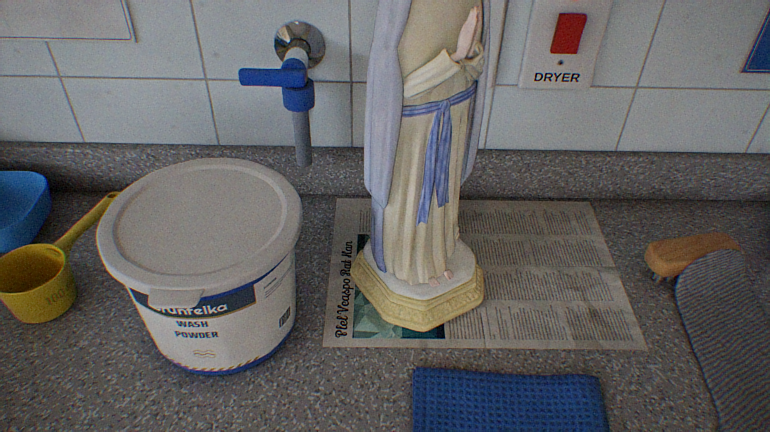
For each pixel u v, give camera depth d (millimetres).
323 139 669
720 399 504
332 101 637
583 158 669
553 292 595
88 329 548
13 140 667
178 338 472
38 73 613
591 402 495
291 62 541
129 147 662
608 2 557
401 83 414
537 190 698
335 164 671
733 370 527
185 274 429
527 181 689
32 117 647
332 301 580
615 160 671
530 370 526
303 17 576
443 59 399
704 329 560
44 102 635
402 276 547
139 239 455
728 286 600
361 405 496
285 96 580
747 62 607
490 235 656
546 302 585
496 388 505
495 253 635
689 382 521
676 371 529
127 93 629
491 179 687
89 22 574
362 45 595
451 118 461
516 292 594
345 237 648
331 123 655
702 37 592
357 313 569
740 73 618
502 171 680
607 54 603
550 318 570
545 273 615
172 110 643
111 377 511
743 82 625
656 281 610
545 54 591
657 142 674
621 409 499
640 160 671
